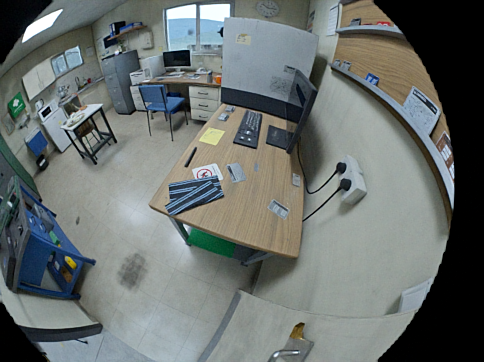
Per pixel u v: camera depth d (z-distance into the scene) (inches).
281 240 19.53
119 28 50.93
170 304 35.32
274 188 24.95
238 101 41.26
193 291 38.51
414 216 3.00
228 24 22.65
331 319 4.76
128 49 72.56
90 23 40.96
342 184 12.58
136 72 79.93
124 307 32.19
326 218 17.89
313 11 20.30
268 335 10.06
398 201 5.33
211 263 44.25
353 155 14.08
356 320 2.75
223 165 27.84
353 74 10.49
